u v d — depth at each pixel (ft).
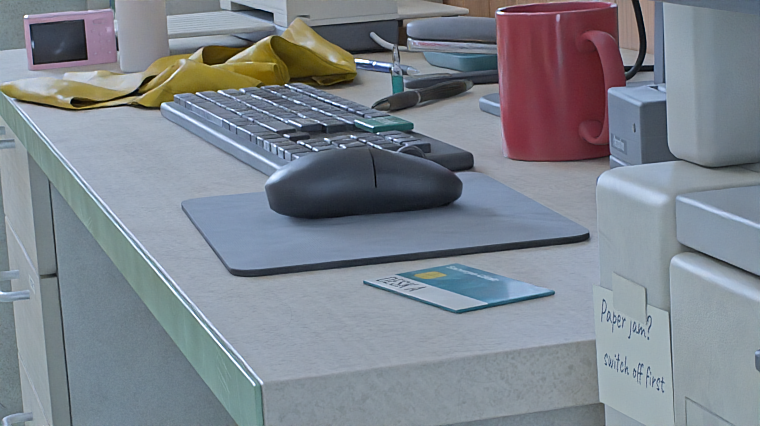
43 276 6.569
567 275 3.074
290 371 2.599
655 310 2.220
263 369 2.618
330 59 5.915
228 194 4.024
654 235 2.202
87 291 6.574
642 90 3.667
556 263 3.167
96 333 6.605
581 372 2.671
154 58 6.515
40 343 6.748
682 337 2.140
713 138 2.293
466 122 4.872
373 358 2.640
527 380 2.652
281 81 5.743
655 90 3.656
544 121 4.167
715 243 2.070
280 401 2.561
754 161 2.320
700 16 2.270
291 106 4.912
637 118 3.534
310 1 6.617
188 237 3.583
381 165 3.562
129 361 6.651
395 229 3.469
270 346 2.740
